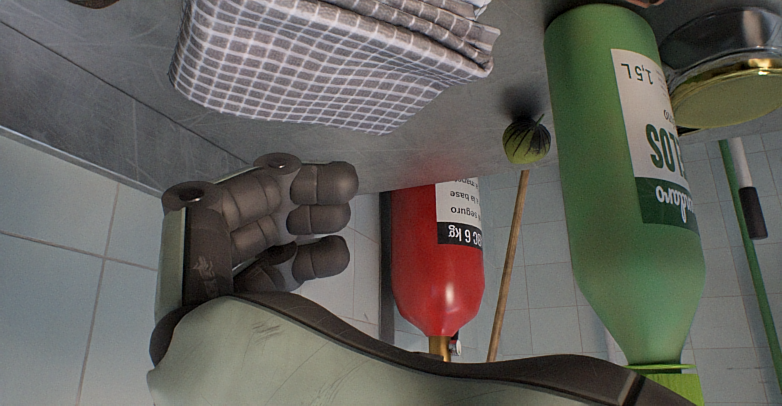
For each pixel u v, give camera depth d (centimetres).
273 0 25.9
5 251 37.4
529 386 8.1
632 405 7.8
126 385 44.7
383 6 28.3
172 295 11.0
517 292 178.1
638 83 33.9
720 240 159.0
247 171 15.2
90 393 41.6
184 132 53.4
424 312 85.7
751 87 36.4
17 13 37.3
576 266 32.5
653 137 32.6
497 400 8.0
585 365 8.4
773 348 139.2
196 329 9.7
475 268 88.2
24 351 37.6
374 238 95.2
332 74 33.2
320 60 31.6
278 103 36.2
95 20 38.0
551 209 182.7
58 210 41.5
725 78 35.4
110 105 45.6
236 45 30.2
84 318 42.1
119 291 45.5
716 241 159.4
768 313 142.0
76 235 42.6
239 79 33.4
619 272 29.9
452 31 31.1
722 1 36.3
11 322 37.1
